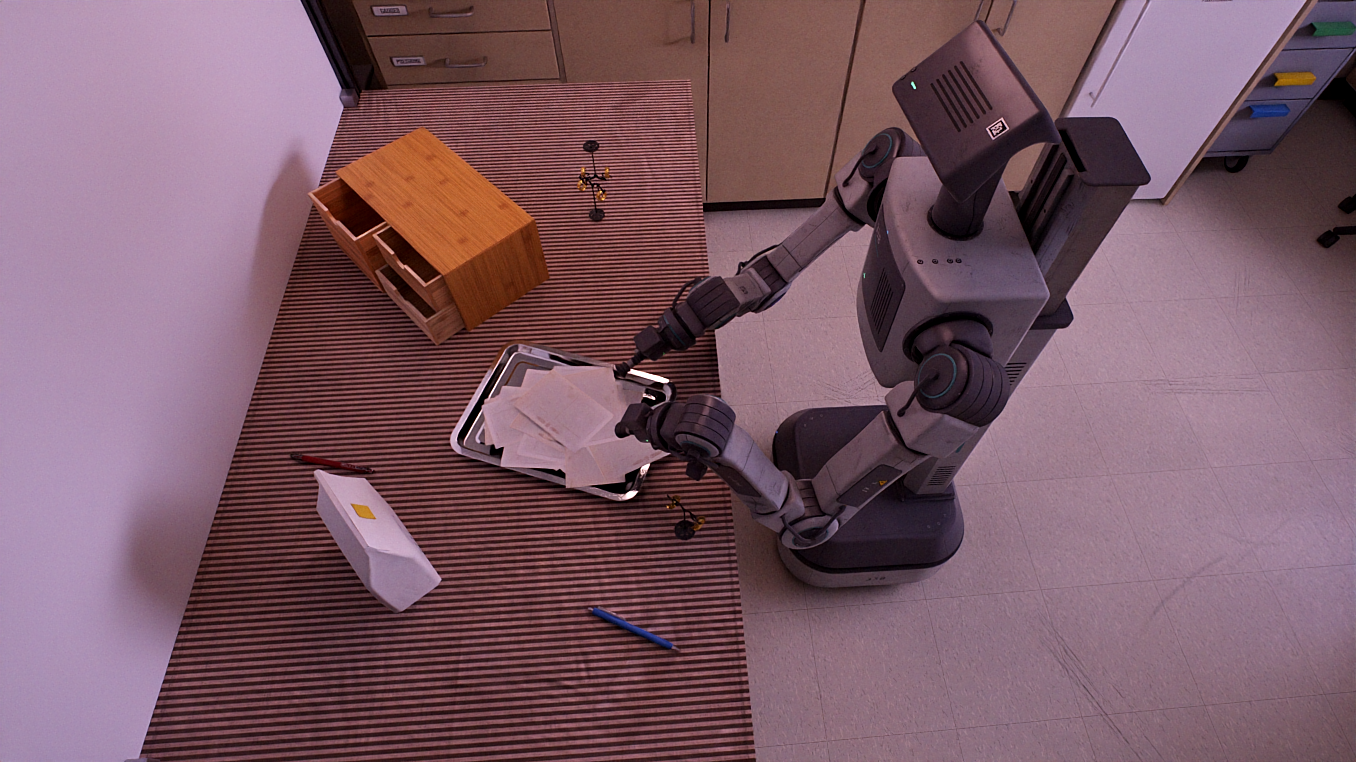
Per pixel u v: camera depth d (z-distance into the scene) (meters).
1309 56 2.229
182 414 0.995
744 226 2.491
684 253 1.346
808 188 2.368
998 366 0.963
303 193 1.367
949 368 0.934
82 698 0.805
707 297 1.073
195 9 1.069
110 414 0.867
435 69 1.906
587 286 1.300
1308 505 1.961
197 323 1.037
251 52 1.213
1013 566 1.855
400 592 0.944
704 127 2.133
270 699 0.921
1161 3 1.915
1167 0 1.909
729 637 0.974
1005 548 1.881
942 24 1.911
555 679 0.941
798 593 1.810
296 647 0.956
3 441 0.726
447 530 1.048
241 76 1.180
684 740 0.904
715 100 2.057
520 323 1.253
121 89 0.913
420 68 1.900
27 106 0.774
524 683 0.938
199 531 1.017
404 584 0.940
